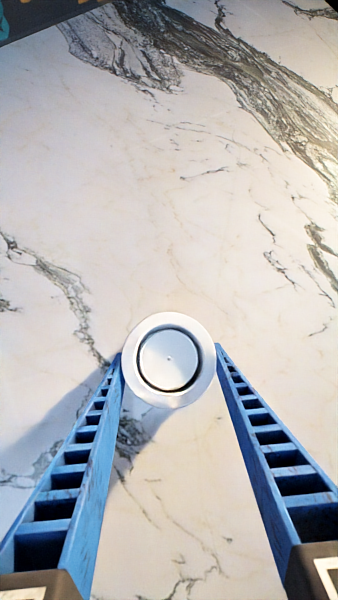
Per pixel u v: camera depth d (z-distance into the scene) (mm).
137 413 179
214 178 227
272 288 207
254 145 238
